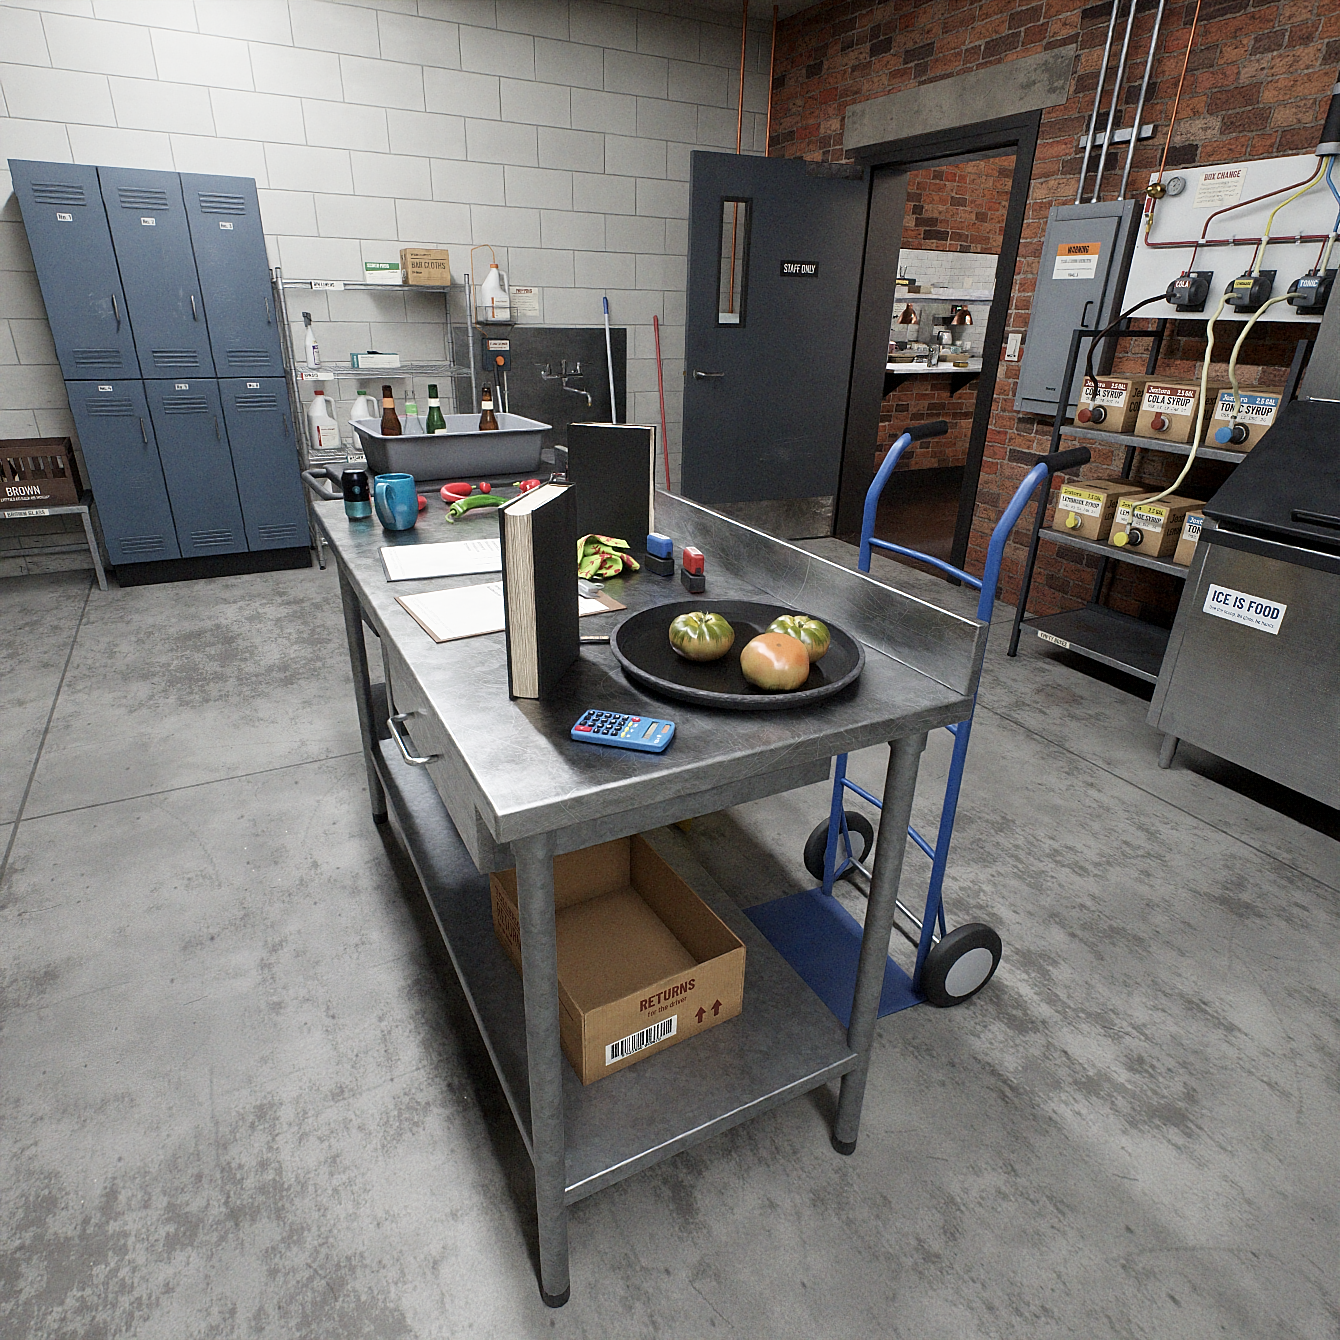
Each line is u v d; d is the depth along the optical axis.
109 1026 1.691
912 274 9.861
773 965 1.549
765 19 4.970
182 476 4.066
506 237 4.775
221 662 3.357
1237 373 3.112
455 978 1.831
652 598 1.424
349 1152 1.455
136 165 3.921
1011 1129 1.524
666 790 0.911
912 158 4.282
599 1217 1.361
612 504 1.648
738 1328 1.218
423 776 2.129
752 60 5.044
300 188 4.245
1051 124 3.590
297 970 1.842
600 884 1.704
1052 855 2.292
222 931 1.949
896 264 4.893
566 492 1.059
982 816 2.461
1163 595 3.507
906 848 2.307
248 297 3.922
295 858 2.206
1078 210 3.438
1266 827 2.441
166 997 1.764
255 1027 1.697
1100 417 3.082
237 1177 1.409
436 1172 1.425
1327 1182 1.444
